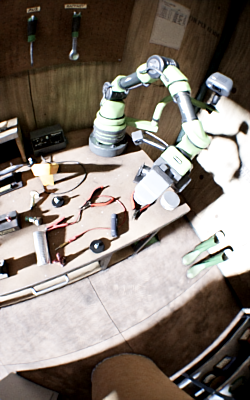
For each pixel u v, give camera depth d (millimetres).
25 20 185
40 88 480
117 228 493
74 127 745
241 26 326
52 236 455
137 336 950
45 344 769
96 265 1070
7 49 249
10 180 523
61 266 407
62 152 656
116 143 673
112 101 510
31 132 590
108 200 546
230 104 779
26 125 582
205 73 763
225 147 965
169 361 815
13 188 507
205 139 292
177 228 1569
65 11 224
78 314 989
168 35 461
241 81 618
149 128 637
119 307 1079
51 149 630
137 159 705
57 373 618
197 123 282
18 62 322
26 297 826
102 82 601
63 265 411
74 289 1099
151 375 499
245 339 740
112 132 588
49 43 322
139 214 552
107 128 578
